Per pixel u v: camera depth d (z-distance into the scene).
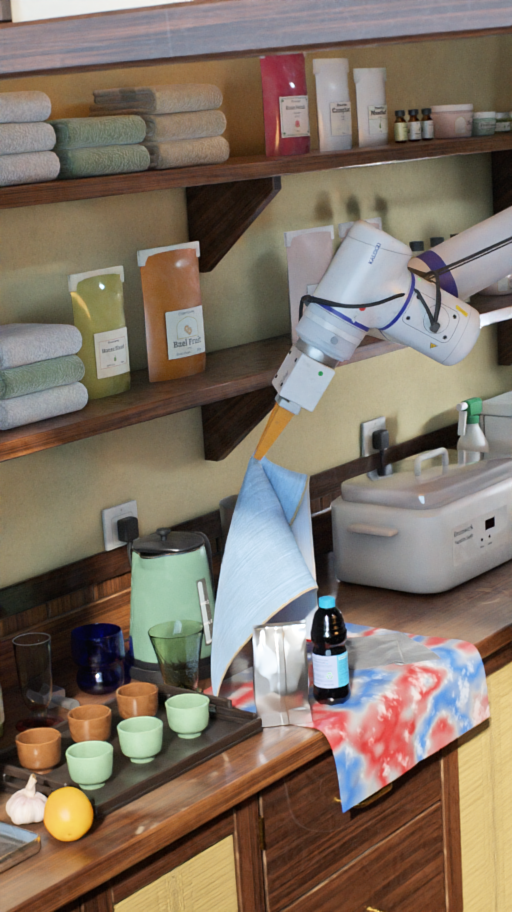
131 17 1.107
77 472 2.750
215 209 2.869
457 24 0.954
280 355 2.897
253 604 2.419
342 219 3.303
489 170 3.753
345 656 2.476
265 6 1.036
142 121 2.509
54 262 2.667
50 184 2.301
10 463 2.625
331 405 3.325
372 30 0.991
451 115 3.334
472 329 2.438
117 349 2.591
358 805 2.474
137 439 2.864
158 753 2.326
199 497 3.013
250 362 2.839
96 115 2.617
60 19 1.150
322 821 2.458
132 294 2.823
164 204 2.870
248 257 3.071
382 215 3.417
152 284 2.668
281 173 2.721
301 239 2.988
